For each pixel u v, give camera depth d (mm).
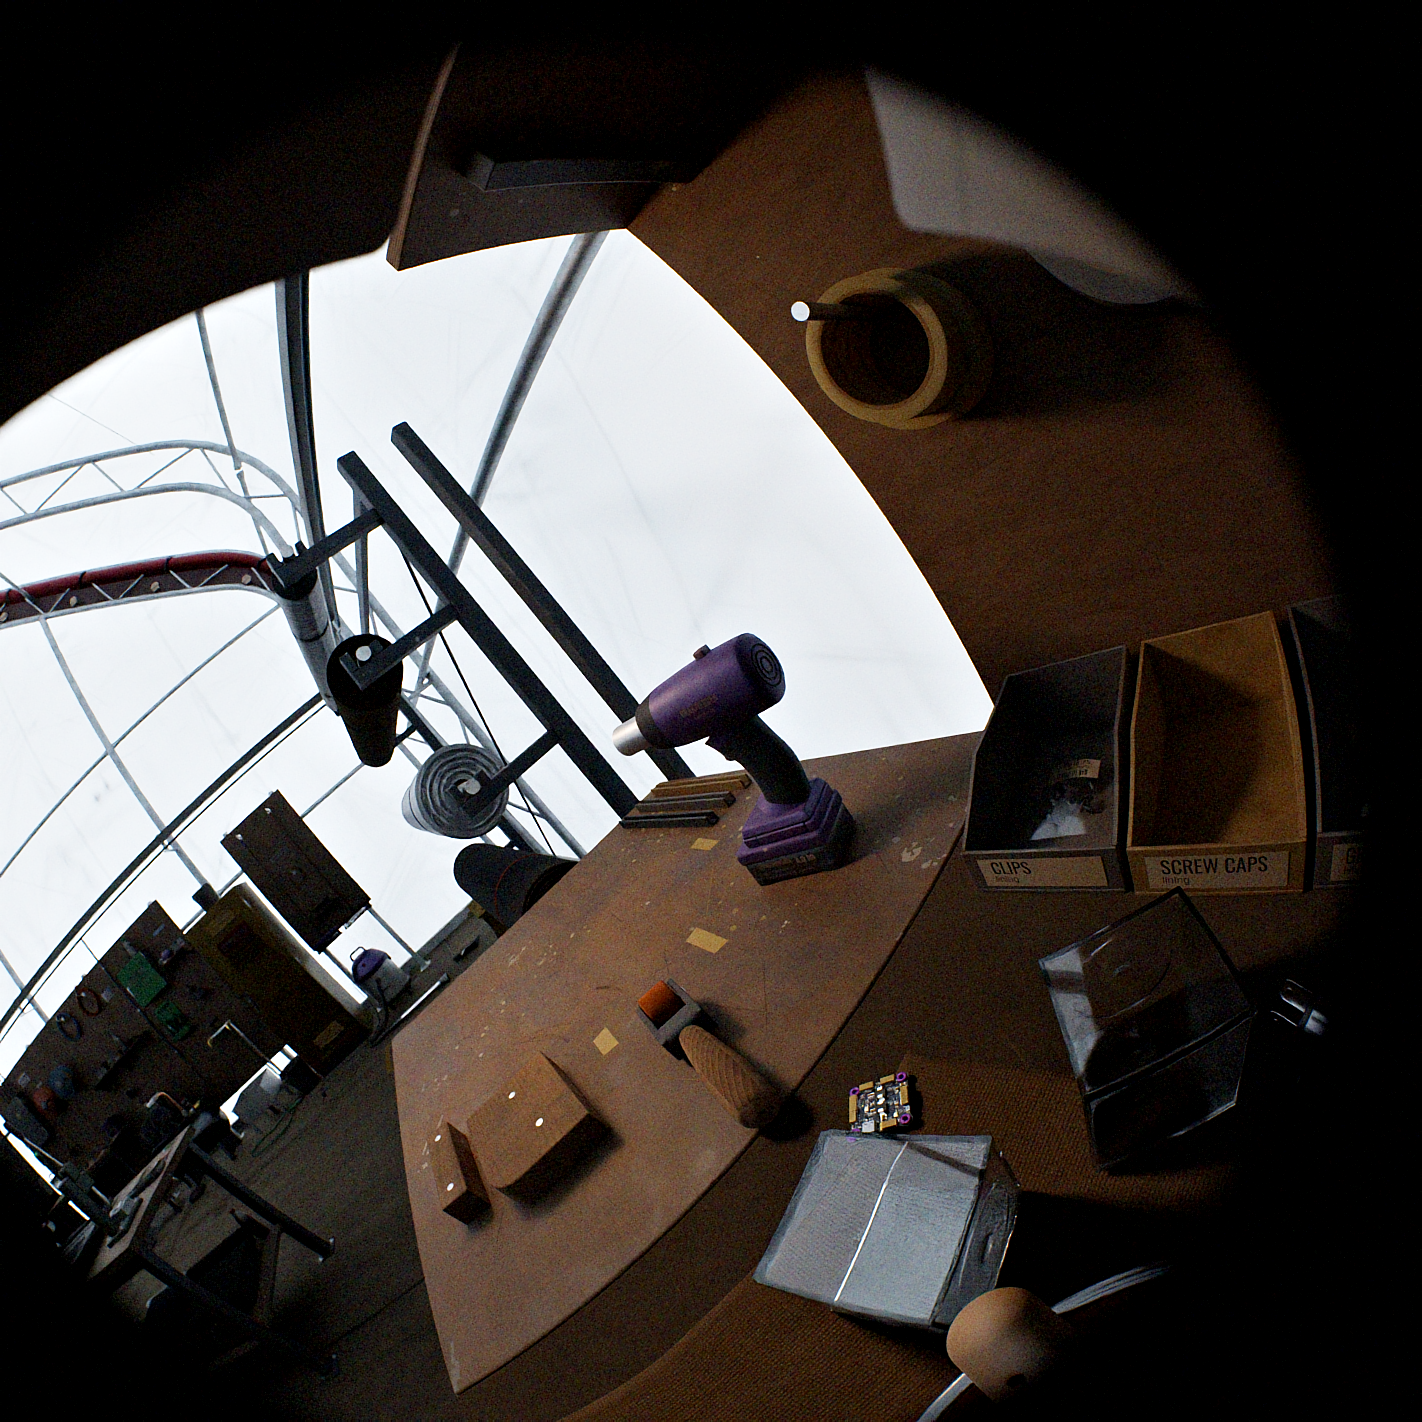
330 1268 1502
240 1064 3744
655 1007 441
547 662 2125
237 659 4450
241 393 2334
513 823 3490
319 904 4193
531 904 1281
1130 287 124
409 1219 1626
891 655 976
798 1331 162
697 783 948
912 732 1061
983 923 318
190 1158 1454
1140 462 222
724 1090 317
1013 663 408
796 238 275
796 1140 278
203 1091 3387
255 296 1566
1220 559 210
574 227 312
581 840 3600
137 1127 3133
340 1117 2861
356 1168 2188
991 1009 261
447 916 5058
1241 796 200
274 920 3990
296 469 1648
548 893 1021
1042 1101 190
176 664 4177
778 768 491
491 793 1147
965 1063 244
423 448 936
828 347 283
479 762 1268
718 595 1219
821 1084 305
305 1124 3079
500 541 984
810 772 709
